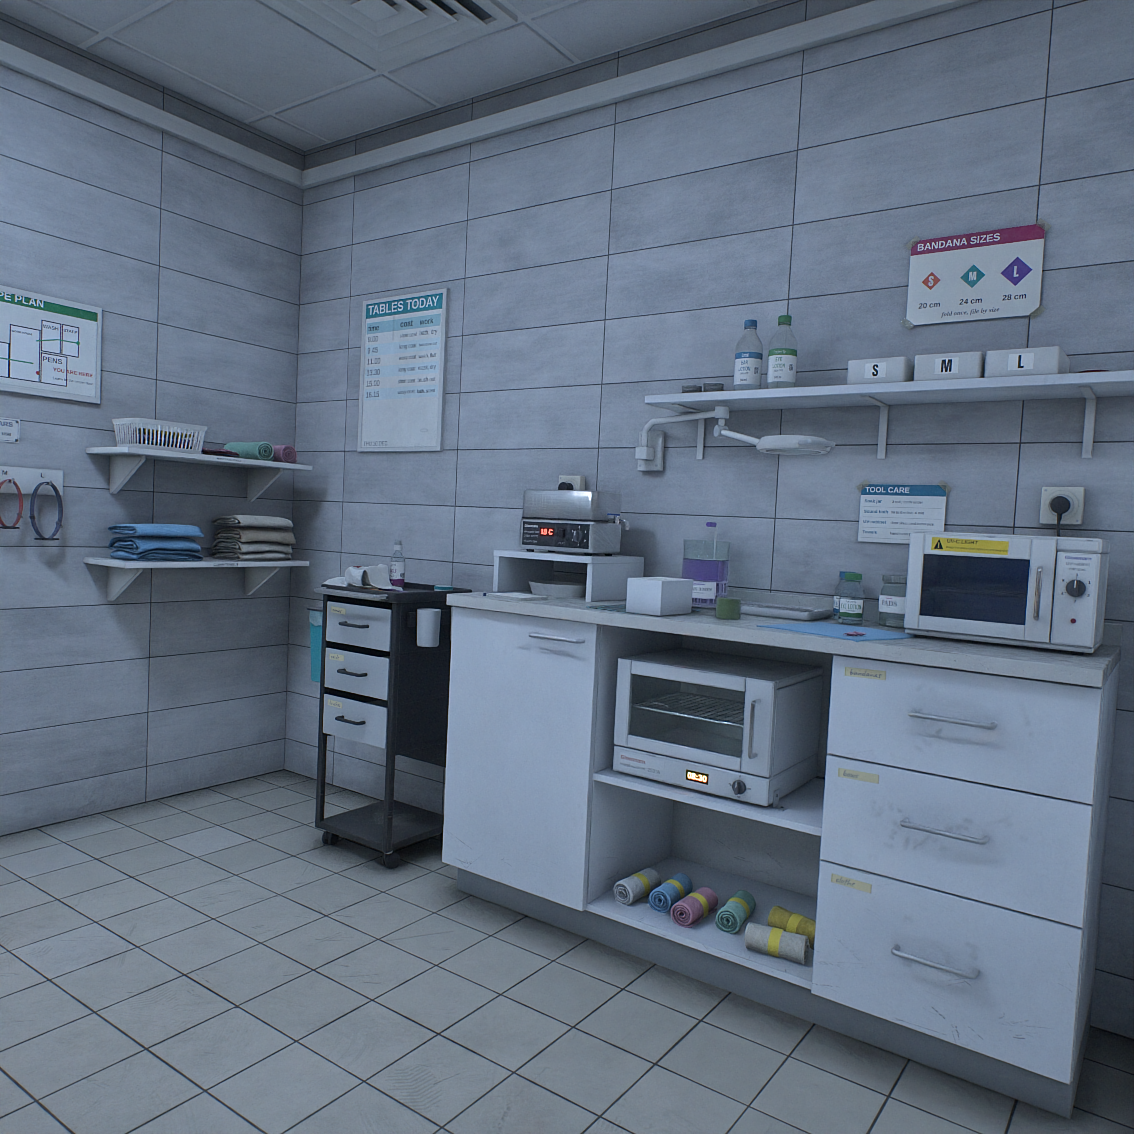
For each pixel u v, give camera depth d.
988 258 2.106
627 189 2.695
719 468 2.529
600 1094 1.688
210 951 2.158
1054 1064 1.635
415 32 2.597
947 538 1.868
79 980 1.998
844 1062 1.830
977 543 1.834
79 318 2.893
